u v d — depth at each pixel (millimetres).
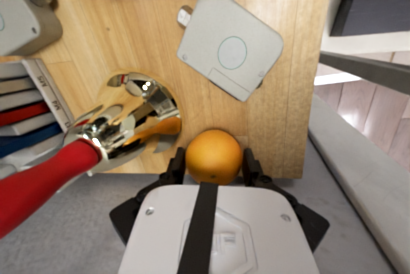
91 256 209
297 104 191
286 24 163
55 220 267
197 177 182
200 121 226
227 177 178
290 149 216
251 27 147
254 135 218
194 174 183
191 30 158
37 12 191
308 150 319
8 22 196
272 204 117
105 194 298
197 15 152
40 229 258
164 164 275
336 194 231
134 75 203
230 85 172
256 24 146
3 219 101
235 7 144
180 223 105
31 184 114
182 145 250
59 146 297
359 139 299
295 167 226
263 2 160
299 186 250
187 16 160
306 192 239
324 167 276
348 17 614
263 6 161
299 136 206
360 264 166
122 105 178
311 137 341
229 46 157
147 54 203
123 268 90
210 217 104
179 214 110
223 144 178
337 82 916
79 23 206
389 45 703
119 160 168
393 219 180
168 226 104
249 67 161
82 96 250
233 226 104
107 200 285
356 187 217
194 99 214
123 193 293
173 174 166
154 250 94
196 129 233
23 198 109
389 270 161
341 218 204
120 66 217
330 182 249
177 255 91
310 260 92
